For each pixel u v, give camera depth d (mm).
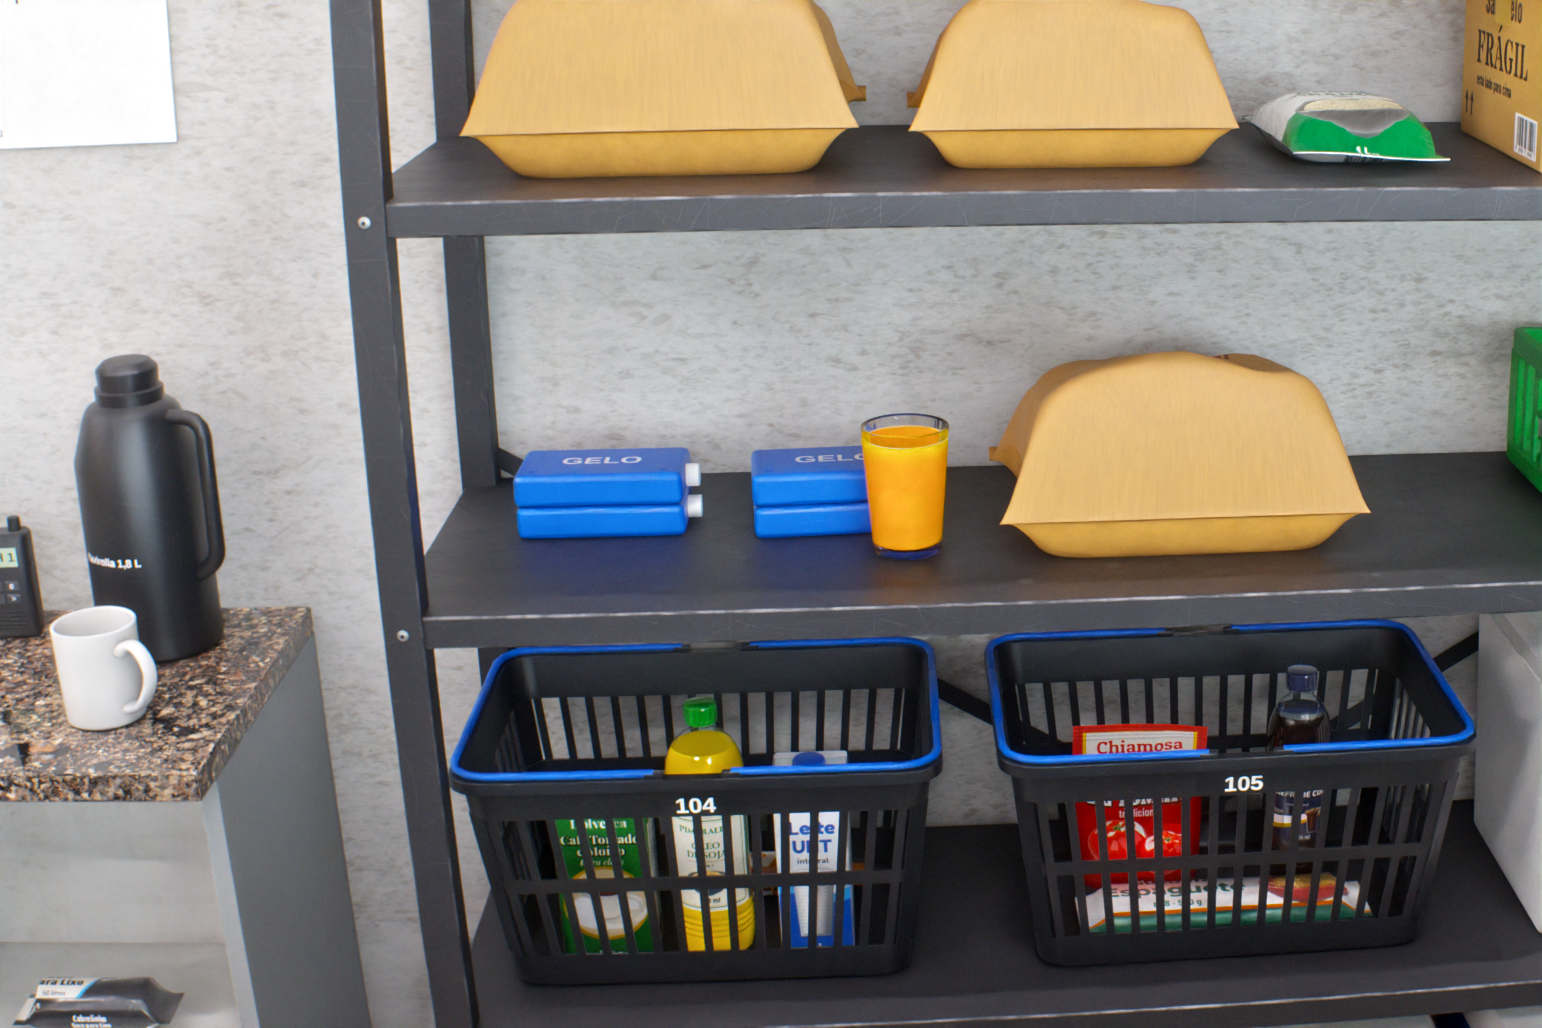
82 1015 1923
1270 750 2085
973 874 2133
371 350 1622
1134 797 1888
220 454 2023
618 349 2054
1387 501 2037
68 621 1781
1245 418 1846
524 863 1997
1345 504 1873
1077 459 1830
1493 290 2165
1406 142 1810
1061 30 1742
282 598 2073
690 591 1768
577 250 2021
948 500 2021
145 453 1862
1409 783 1923
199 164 1943
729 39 1691
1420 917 1999
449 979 1781
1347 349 2161
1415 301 2157
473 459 2026
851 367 2093
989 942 2000
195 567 1920
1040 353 2116
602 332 2047
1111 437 1832
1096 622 1775
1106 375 1835
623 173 1715
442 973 1778
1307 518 1872
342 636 2093
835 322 2078
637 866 1907
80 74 1896
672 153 1708
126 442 1855
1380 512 2004
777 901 2058
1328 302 2144
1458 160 1854
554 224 1619
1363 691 2271
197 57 1915
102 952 2105
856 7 1996
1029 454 1827
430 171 1746
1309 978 1944
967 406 2121
